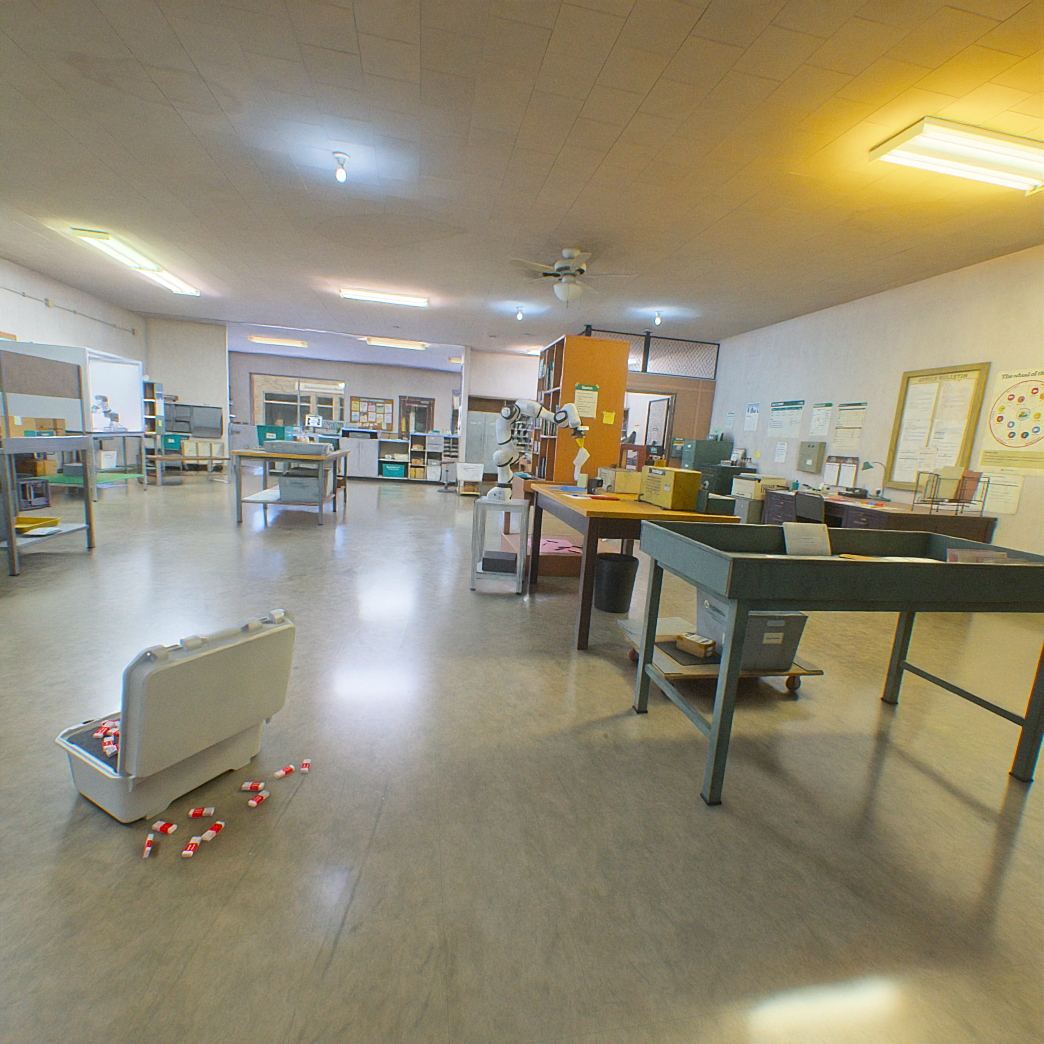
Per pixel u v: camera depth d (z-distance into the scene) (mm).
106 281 7922
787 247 4773
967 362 4888
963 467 4406
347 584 3919
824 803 1818
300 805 1630
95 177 4353
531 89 2861
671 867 1493
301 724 2066
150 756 1404
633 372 8725
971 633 3822
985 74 2517
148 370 10924
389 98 3028
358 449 11221
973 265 4867
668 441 9074
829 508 4980
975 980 1227
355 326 10098
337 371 15958
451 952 1204
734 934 1299
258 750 1841
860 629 3731
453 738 2045
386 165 3806
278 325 10583
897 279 5396
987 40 2317
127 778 1457
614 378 4297
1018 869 1580
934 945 1309
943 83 2596
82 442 4209
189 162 3976
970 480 4458
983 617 4260
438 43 2572
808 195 3800
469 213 4532
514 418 3913
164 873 1356
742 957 1242
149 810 1530
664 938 1276
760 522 7142
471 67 2723
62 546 4400
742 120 2998
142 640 2716
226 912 1261
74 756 1565
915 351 5408
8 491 3478
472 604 3667
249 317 9957
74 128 3606
